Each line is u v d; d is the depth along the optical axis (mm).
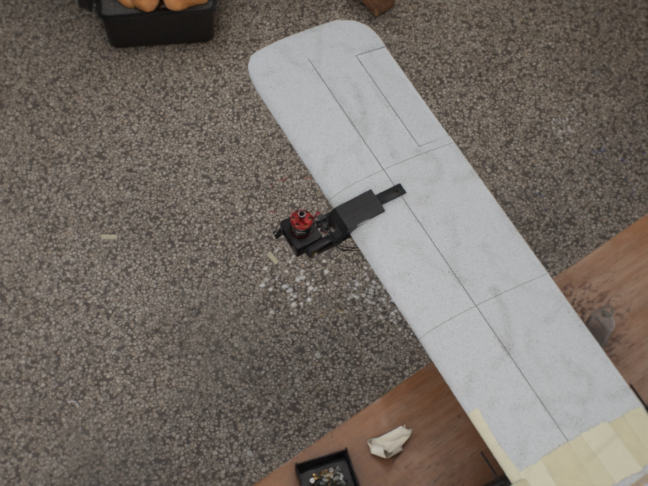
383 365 2908
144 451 2804
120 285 2994
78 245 3042
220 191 3118
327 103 2124
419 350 2927
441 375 2119
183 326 2947
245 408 2855
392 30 3355
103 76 3273
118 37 3265
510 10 3392
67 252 3033
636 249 2236
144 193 3112
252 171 3146
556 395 1910
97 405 2853
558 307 1993
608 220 3095
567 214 3101
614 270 2216
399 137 2108
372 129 2108
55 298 2976
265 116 3223
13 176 3129
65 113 3218
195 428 2831
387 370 2902
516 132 3211
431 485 2031
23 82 3260
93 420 2836
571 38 3351
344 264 3028
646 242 2243
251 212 3091
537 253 3049
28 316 2953
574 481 1847
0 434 2818
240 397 2867
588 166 3166
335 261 3032
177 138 3188
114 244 3045
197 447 2810
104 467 2786
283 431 2830
